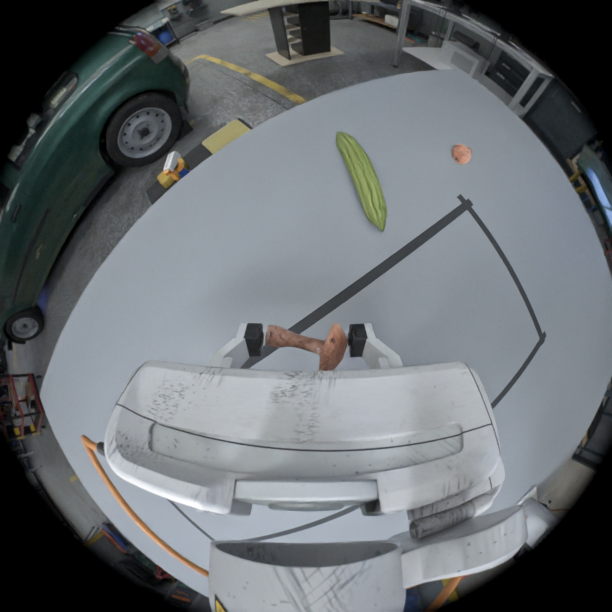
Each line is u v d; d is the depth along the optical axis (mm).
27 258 703
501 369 264
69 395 316
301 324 295
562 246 270
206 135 1234
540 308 266
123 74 459
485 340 272
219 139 722
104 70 336
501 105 318
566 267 265
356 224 304
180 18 1223
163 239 325
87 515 947
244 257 310
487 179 297
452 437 77
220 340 300
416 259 293
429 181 304
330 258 301
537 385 251
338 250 302
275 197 317
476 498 55
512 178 294
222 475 64
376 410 91
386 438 82
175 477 53
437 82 333
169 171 486
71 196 839
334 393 99
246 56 1384
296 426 86
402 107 325
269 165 325
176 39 1625
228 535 259
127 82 532
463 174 301
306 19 820
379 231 301
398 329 285
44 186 554
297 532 256
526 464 227
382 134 319
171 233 325
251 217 316
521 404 251
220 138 722
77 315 332
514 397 255
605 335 224
